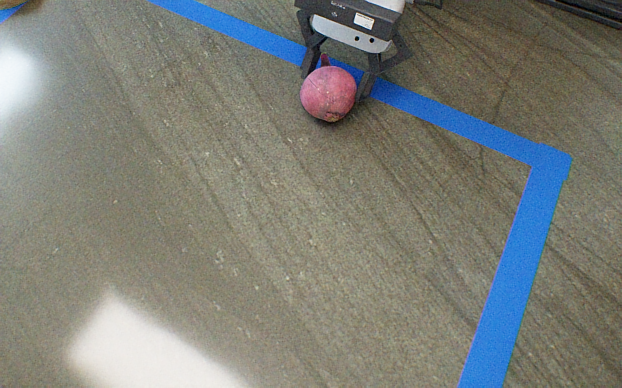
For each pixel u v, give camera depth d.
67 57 0.821
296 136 0.736
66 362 0.567
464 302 0.604
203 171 0.704
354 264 0.630
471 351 0.574
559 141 0.731
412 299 0.606
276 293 0.610
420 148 0.725
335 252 0.639
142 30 0.855
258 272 0.624
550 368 0.564
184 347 0.576
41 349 0.575
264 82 0.792
